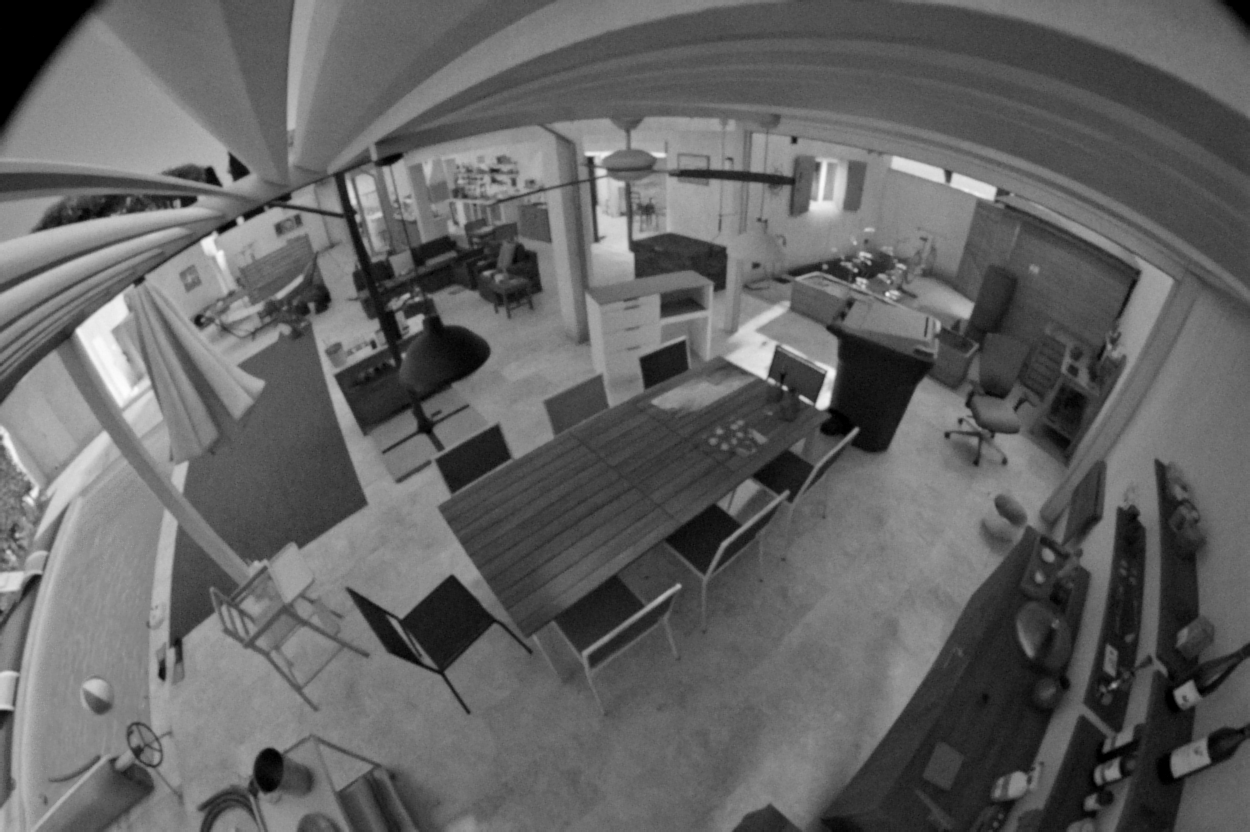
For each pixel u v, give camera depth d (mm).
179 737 1763
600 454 2487
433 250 6616
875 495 3277
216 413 2155
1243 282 425
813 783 1956
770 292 6001
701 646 2511
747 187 3706
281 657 2109
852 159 5866
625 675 2398
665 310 4155
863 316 3101
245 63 111
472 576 2835
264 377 5246
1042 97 235
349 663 2363
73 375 906
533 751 2097
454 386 4422
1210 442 899
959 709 1370
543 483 2343
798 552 2937
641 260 5915
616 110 1107
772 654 2462
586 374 4440
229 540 3035
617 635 1724
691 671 2410
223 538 3044
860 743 2075
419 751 2044
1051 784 960
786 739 2127
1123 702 834
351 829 1172
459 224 10709
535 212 7865
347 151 996
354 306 6803
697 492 2283
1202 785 348
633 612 2176
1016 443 3767
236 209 1297
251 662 2274
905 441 3723
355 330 5916
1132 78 54
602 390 2956
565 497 2273
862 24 143
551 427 2807
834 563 2869
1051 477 3434
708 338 4375
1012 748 1229
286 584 1887
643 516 2185
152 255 951
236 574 2394
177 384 1769
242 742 1878
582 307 4595
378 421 4083
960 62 268
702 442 2535
